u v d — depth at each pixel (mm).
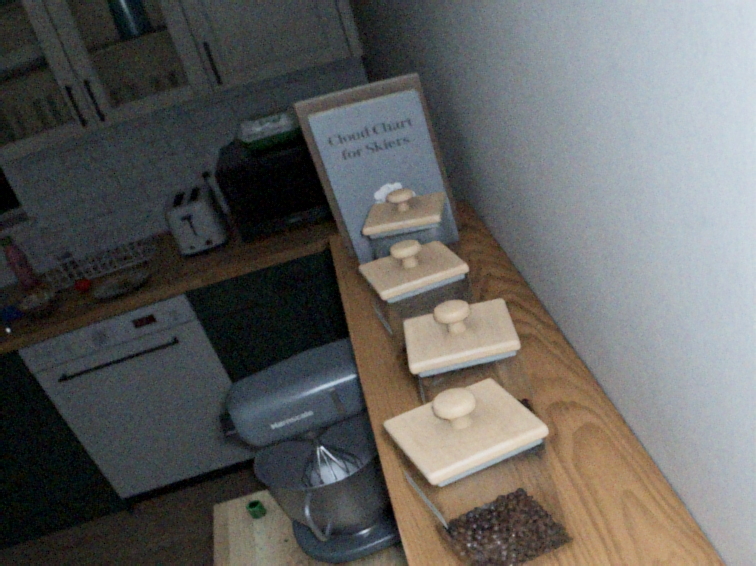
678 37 358
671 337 561
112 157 2655
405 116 1025
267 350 2772
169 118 2637
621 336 692
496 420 595
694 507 678
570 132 594
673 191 449
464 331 699
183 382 2732
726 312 448
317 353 1262
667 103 404
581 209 654
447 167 1414
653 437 721
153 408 2756
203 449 2935
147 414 2763
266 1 2238
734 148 356
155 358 2637
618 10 409
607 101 489
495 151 914
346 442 1465
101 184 2704
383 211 954
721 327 464
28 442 2672
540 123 668
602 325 743
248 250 2591
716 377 506
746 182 360
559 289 867
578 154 598
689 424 601
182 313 2561
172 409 2785
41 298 2513
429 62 1148
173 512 3013
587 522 696
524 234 940
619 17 412
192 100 2366
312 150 1057
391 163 1063
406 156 1063
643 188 494
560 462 760
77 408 2651
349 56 2439
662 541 669
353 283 1115
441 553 689
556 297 901
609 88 475
